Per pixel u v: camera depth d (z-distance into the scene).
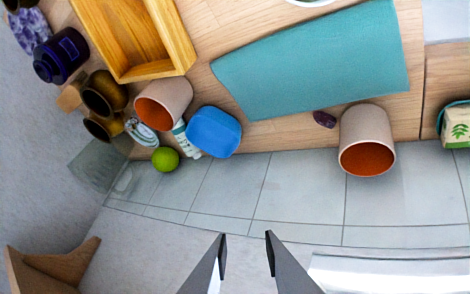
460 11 0.234
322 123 0.338
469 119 0.206
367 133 0.262
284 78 0.312
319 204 0.336
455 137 0.234
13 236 0.408
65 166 0.562
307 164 0.398
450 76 0.218
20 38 0.408
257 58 0.300
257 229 0.358
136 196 0.585
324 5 0.224
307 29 0.248
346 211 0.306
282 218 0.350
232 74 0.331
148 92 0.331
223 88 0.374
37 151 0.493
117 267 0.447
